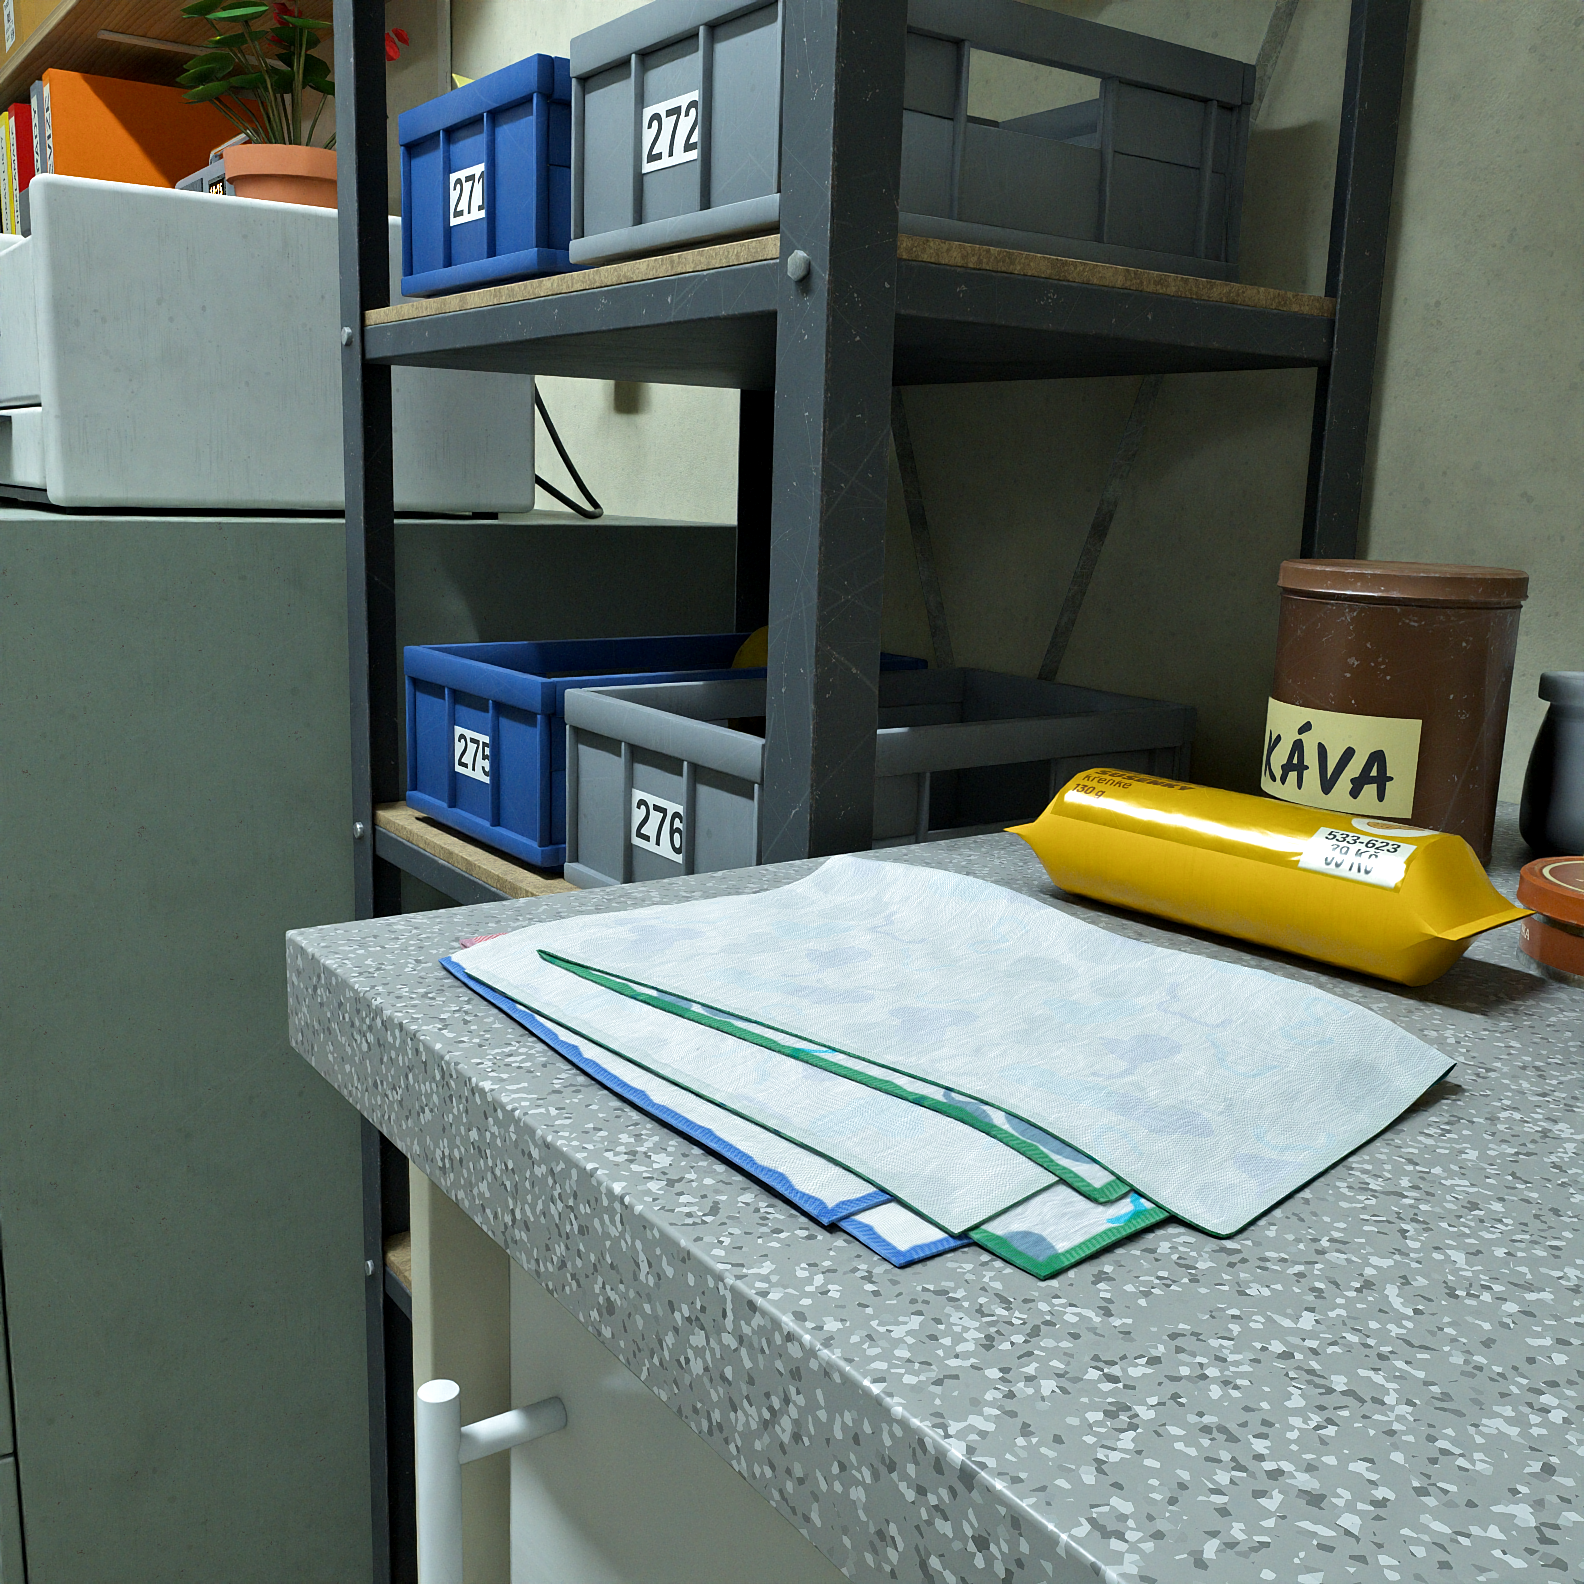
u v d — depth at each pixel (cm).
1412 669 62.1
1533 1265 31.5
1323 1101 38.1
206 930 111.5
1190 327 75.0
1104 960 45.8
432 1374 55.4
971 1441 25.1
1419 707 62.3
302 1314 121.2
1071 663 104.8
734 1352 30.1
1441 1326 29.0
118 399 106.4
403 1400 124.6
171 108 214.6
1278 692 66.8
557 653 112.8
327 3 187.0
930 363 91.6
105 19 196.5
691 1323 31.4
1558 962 50.1
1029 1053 38.7
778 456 66.1
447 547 116.6
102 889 106.9
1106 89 77.3
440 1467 43.9
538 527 120.5
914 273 65.1
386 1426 120.4
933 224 72.2
